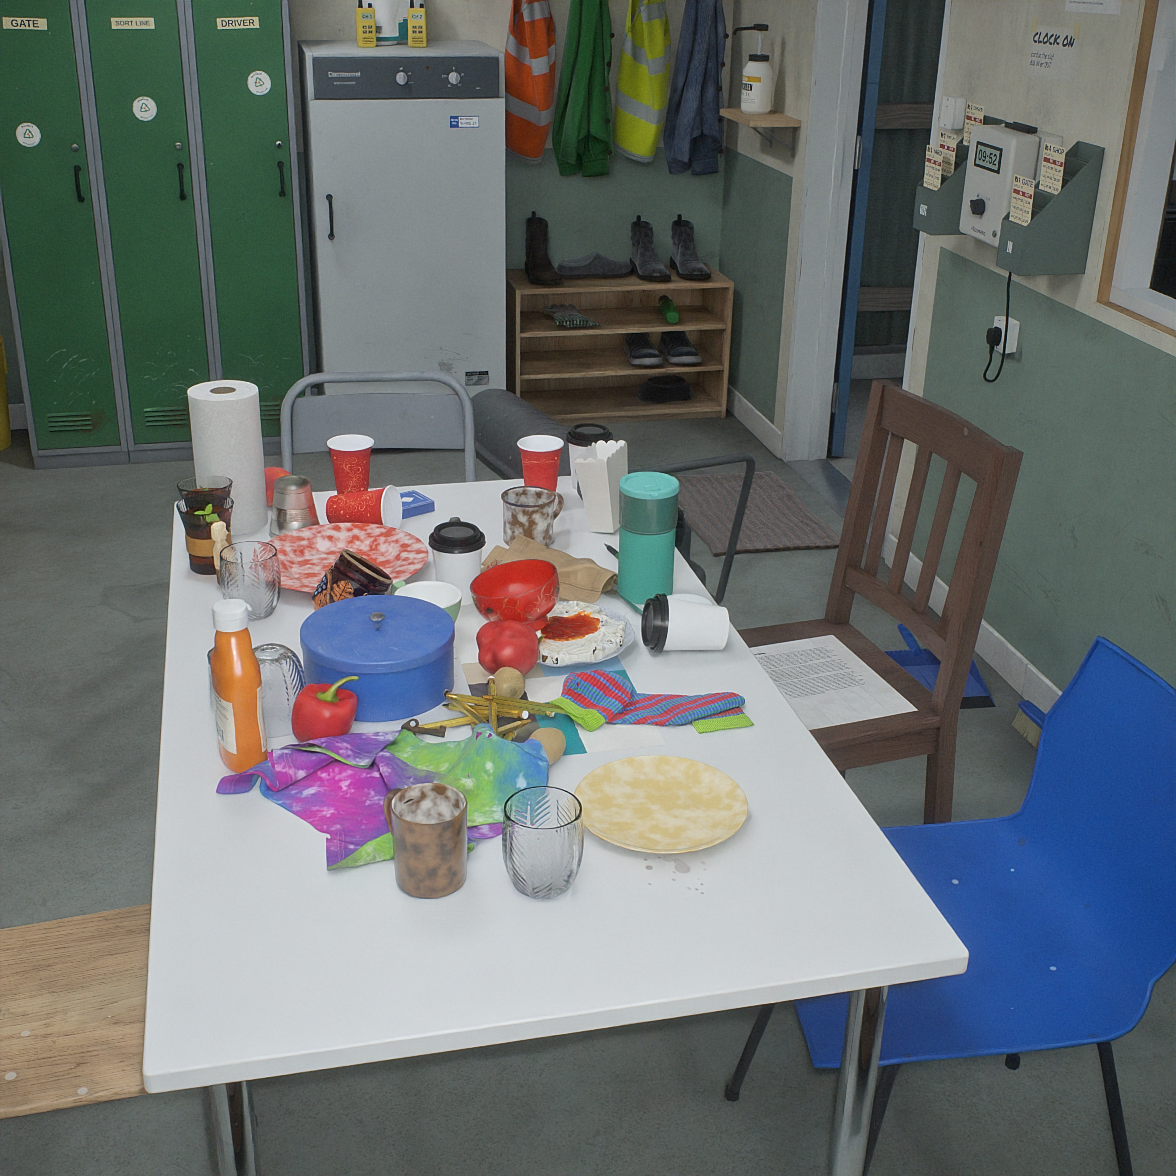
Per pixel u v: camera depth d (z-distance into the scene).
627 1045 2.350
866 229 5.651
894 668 2.584
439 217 4.555
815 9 4.324
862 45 4.357
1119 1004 1.757
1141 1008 1.726
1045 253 3.011
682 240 5.171
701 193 5.260
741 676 1.966
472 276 4.657
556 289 4.954
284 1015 1.345
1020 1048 1.686
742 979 1.405
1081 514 3.142
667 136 5.080
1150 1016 2.434
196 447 2.324
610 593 2.174
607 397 5.349
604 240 5.250
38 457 4.664
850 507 2.672
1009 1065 2.312
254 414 2.320
